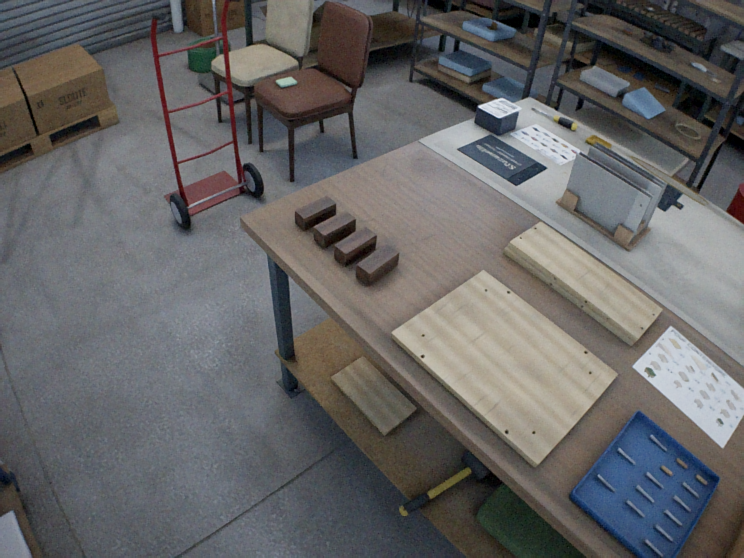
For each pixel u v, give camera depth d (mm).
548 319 1184
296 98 2656
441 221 1436
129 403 1865
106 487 1611
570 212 1520
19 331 2034
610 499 886
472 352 1102
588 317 1221
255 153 3133
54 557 1392
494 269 1316
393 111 3642
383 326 1158
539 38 2972
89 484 1606
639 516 859
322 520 1630
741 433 994
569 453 959
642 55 2518
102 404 1845
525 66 3164
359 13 2563
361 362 1819
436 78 3811
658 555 800
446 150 1707
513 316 1183
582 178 1433
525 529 1353
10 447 1644
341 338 1910
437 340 1118
